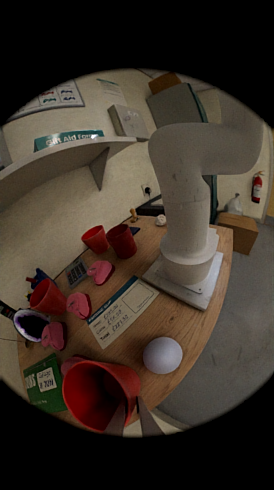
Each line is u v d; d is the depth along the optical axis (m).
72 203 0.400
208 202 0.114
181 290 0.204
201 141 0.059
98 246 0.403
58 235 0.396
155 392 0.076
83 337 0.186
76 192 0.395
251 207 1.083
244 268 0.763
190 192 0.104
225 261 0.226
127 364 0.129
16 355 0.114
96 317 0.223
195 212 0.120
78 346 0.168
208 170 0.090
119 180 0.535
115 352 0.151
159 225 0.456
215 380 0.245
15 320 0.138
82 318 0.219
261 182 0.642
